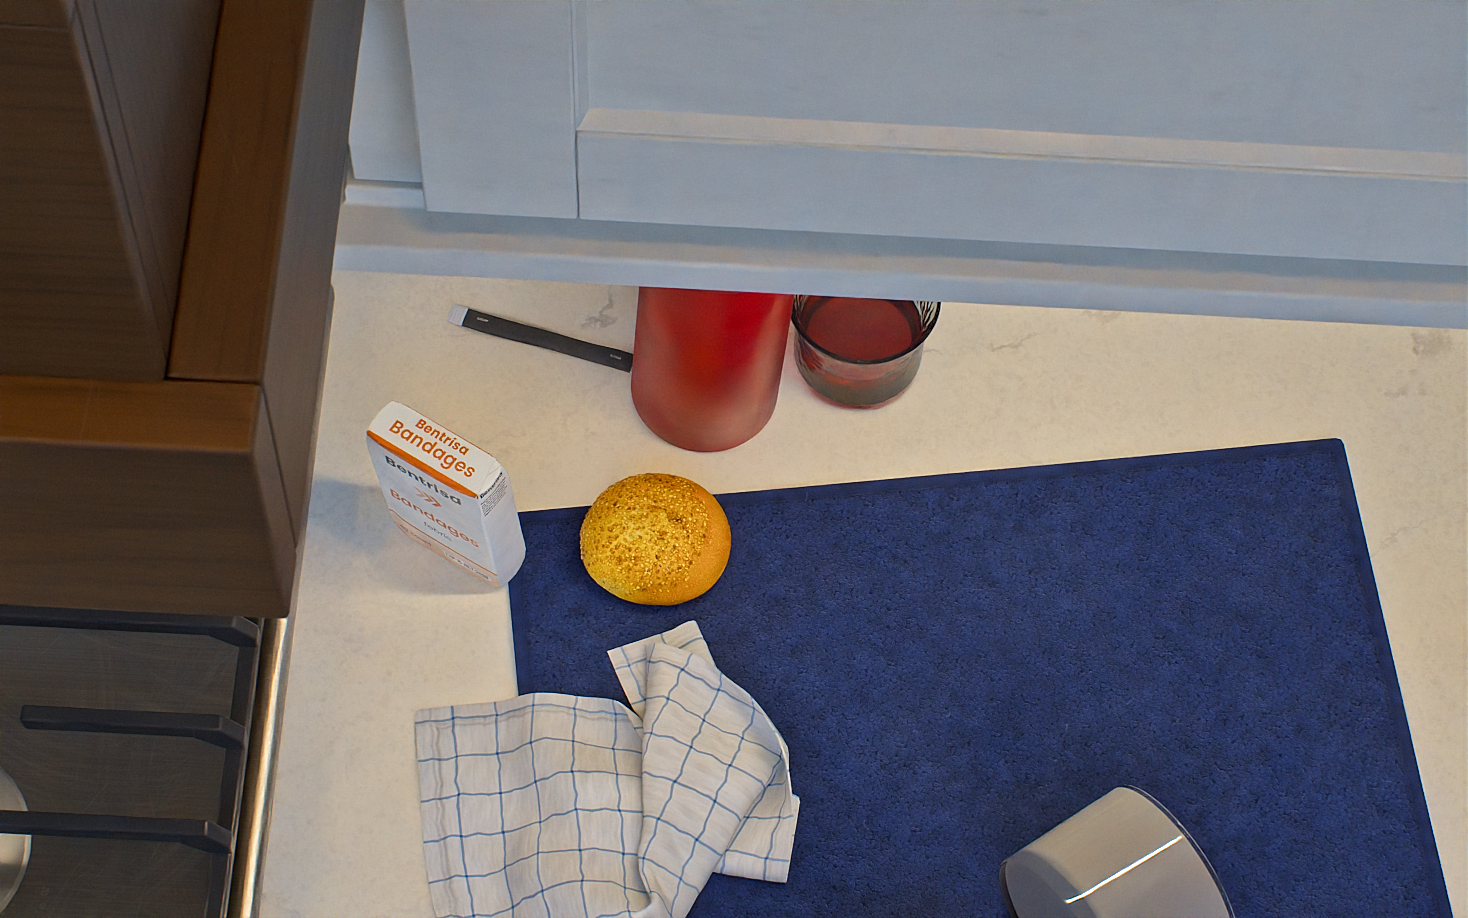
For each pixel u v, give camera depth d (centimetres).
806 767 167.3
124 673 168.1
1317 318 128.0
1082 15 113.3
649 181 121.9
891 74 116.8
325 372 177.5
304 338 96.5
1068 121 119.0
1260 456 176.7
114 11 79.2
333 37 99.4
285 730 167.7
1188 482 175.8
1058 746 168.3
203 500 90.0
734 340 165.5
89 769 165.5
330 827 165.4
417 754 167.4
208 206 91.2
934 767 167.6
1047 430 177.5
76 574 94.4
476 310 179.8
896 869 164.9
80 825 159.3
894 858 165.2
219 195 91.4
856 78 117.1
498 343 178.9
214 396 88.4
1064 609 172.0
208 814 164.6
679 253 126.7
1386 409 178.8
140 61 82.9
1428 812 167.3
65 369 88.1
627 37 115.5
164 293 88.0
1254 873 165.4
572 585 171.7
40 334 86.5
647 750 164.9
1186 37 114.2
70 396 88.2
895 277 126.8
